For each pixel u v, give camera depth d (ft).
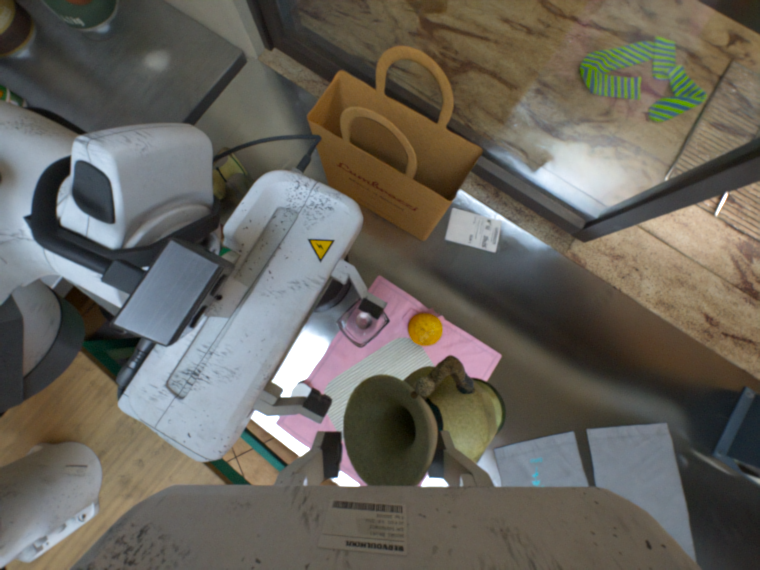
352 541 0.305
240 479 1.933
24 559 1.579
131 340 2.377
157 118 2.211
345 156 1.563
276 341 0.596
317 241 0.623
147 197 0.489
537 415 1.936
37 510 1.504
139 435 1.848
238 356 0.588
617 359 1.987
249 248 0.610
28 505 1.473
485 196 2.138
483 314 2.024
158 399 0.566
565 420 1.933
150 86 2.246
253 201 0.590
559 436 1.912
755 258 2.085
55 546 1.762
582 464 1.897
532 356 1.987
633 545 0.294
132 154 0.430
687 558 0.282
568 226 2.020
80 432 1.849
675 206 1.429
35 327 0.609
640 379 1.970
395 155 1.887
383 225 2.106
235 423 0.577
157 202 0.514
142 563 0.290
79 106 2.221
